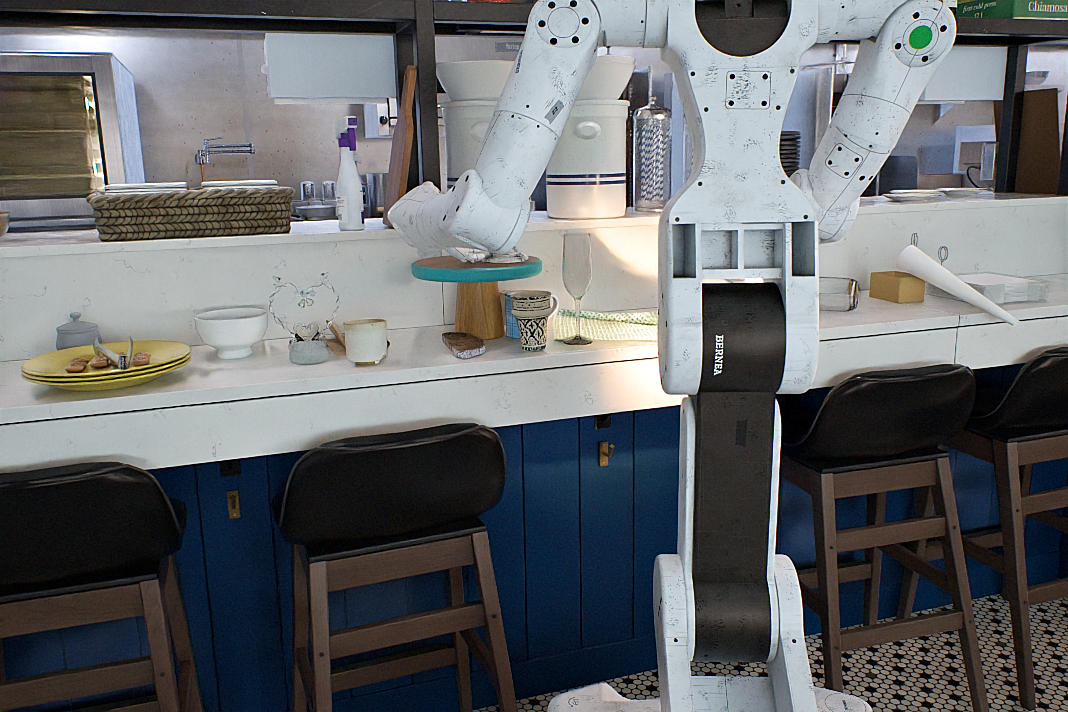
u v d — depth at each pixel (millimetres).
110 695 1841
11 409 1400
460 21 1903
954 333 1990
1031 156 2730
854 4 1152
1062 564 2687
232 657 1909
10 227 3386
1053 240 2531
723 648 1285
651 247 2129
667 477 2175
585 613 2175
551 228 2022
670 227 1173
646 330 1870
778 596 1279
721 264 1235
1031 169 2743
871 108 1194
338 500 1491
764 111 1166
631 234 2106
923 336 1963
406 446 1499
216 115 4518
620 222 2074
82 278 1745
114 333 1783
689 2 1157
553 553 2113
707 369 1182
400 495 1520
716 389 1213
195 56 4435
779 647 1276
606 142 2039
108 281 1761
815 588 2394
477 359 1657
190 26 1931
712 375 1188
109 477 1394
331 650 1578
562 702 1518
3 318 1715
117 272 1763
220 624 1887
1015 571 2097
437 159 1938
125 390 1489
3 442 1409
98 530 1408
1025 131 2725
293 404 1545
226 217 1813
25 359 1759
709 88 1166
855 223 2304
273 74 2040
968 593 2016
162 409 1478
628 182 5019
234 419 1517
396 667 1925
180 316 1817
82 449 1449
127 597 1511
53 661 1791
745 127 1169
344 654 1589
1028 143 2727
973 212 2420
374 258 1921
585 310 2106
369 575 1613
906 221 2354
